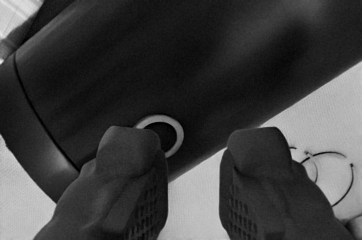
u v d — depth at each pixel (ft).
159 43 0.901
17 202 1.289
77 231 0.564
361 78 1.362
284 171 0.631
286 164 0.630
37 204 1.304
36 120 0.939
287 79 0.933
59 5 1.125
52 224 0.573
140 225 0.599
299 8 0.879
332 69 0.957
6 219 1.301
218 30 0.888
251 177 0.625
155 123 0.922
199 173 1.370
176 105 0.919
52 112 0.934
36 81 0.950
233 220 0.656
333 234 0.560
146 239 0.632
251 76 0.914
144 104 0.917
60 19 0.991
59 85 0.935
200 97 0.918
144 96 0.914
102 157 0.629
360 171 1.483
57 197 0.963
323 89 1.350
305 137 1.397
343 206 1.521
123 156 0.626
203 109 0.928
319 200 0.602
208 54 0.896
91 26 0.939
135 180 0.621
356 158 1.462
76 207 0.595
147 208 0.619
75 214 0.589
